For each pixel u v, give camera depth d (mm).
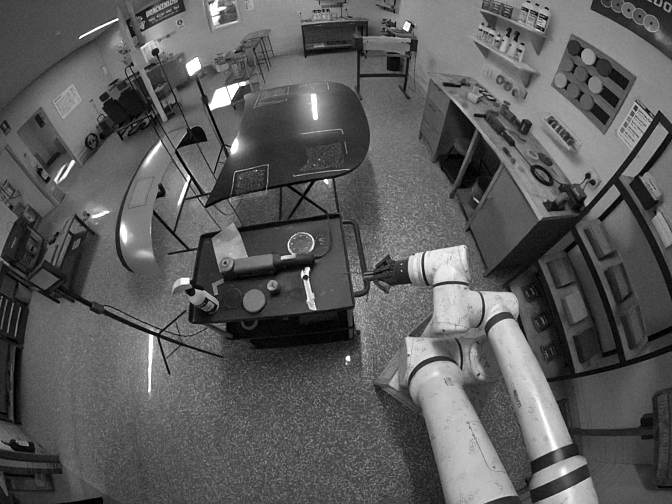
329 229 1060
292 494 1122
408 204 2317
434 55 2809
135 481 937
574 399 1227
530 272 1926
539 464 219
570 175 1301
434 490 1111
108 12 1370
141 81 4171
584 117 1012
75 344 1498
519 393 351
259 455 1266
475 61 2013
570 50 850
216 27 3926
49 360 1306
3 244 1199
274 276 1013
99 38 2497
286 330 1259
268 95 1880
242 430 1353
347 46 5123
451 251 614
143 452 1118
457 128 2256
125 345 1590
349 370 1596
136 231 1298
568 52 889
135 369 1492
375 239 2124
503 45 1385
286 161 1377
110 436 1106
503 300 558
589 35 644
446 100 1981
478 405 780
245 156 1413
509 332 467
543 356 1456
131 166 2956
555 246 1584
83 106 2951
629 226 841
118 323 1690
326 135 1478
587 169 1124
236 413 1414
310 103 1721
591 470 708
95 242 2196
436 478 1161
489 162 2344
